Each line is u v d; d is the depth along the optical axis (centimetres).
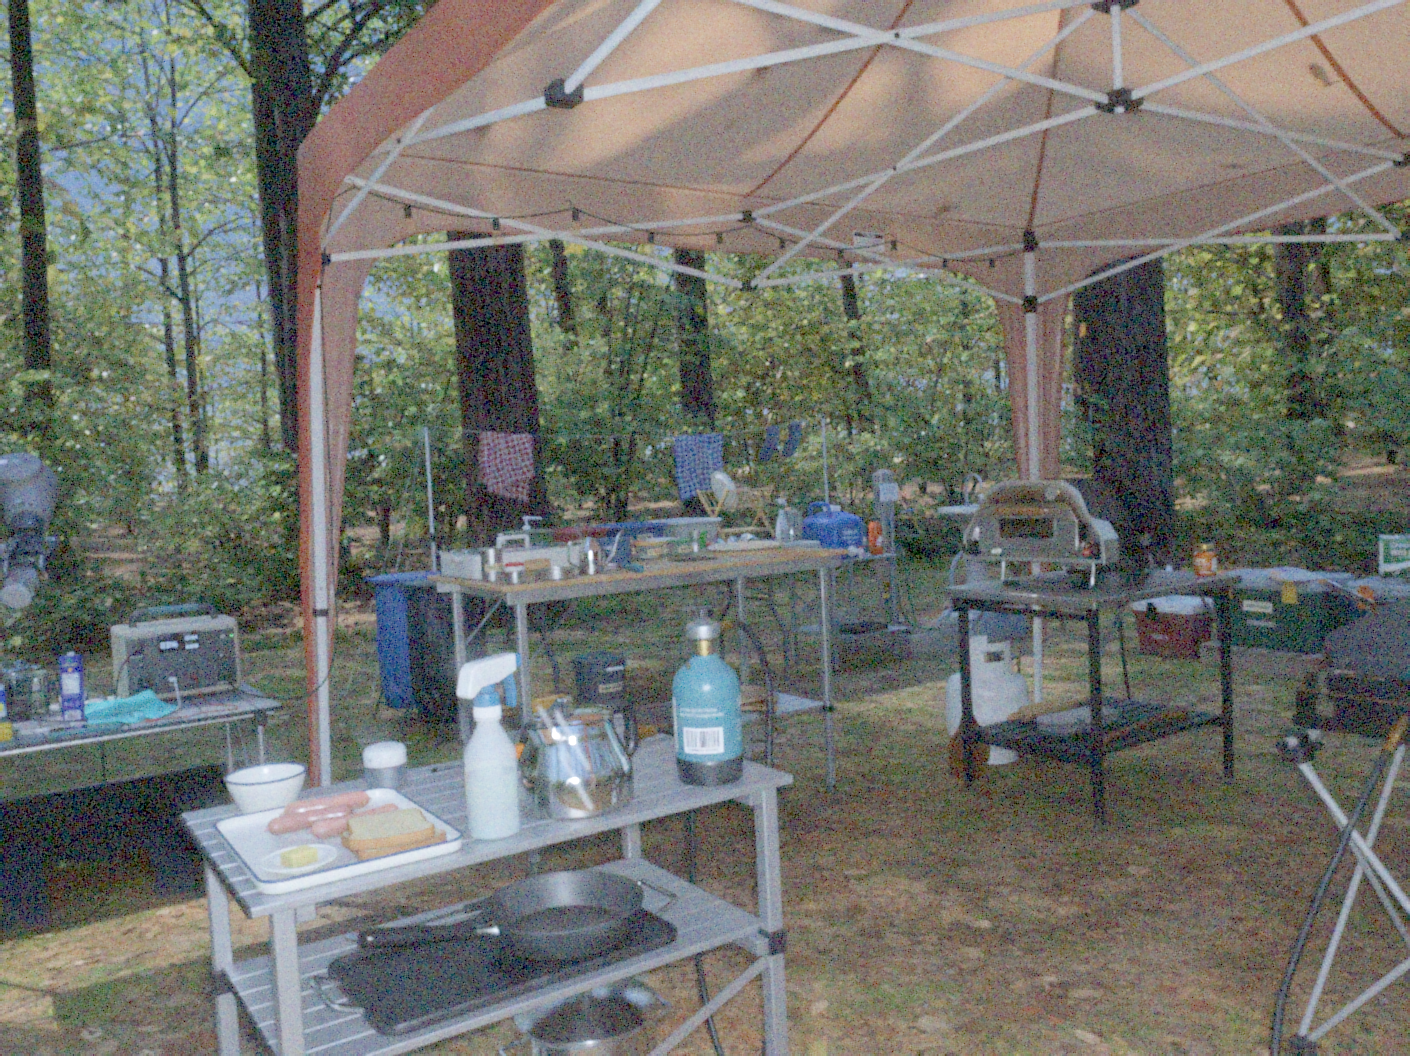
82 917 310.0
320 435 308.1
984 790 387.2
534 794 147.1
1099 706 338.5
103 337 3306.4
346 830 140.4
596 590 336.4
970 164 402.6
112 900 321.2
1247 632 568.5
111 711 275.8
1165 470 842.4
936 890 300.8
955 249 452.8
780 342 3673.6
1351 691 193.4
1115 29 264.8
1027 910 284.7
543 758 147.5
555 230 352.1
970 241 457.7
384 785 163.9
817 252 411.4
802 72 327.9
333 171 277.3
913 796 385.2
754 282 385.6
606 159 343.3
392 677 533.1
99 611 846.5
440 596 491.1
